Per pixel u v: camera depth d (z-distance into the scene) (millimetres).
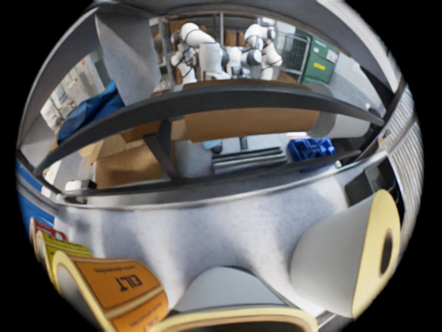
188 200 549
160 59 1773
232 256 119
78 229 112
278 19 154
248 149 681
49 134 204
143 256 113
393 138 519
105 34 50
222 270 91
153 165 442
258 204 152
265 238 128
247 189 571
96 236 115
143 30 141
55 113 1222
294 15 113
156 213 146
